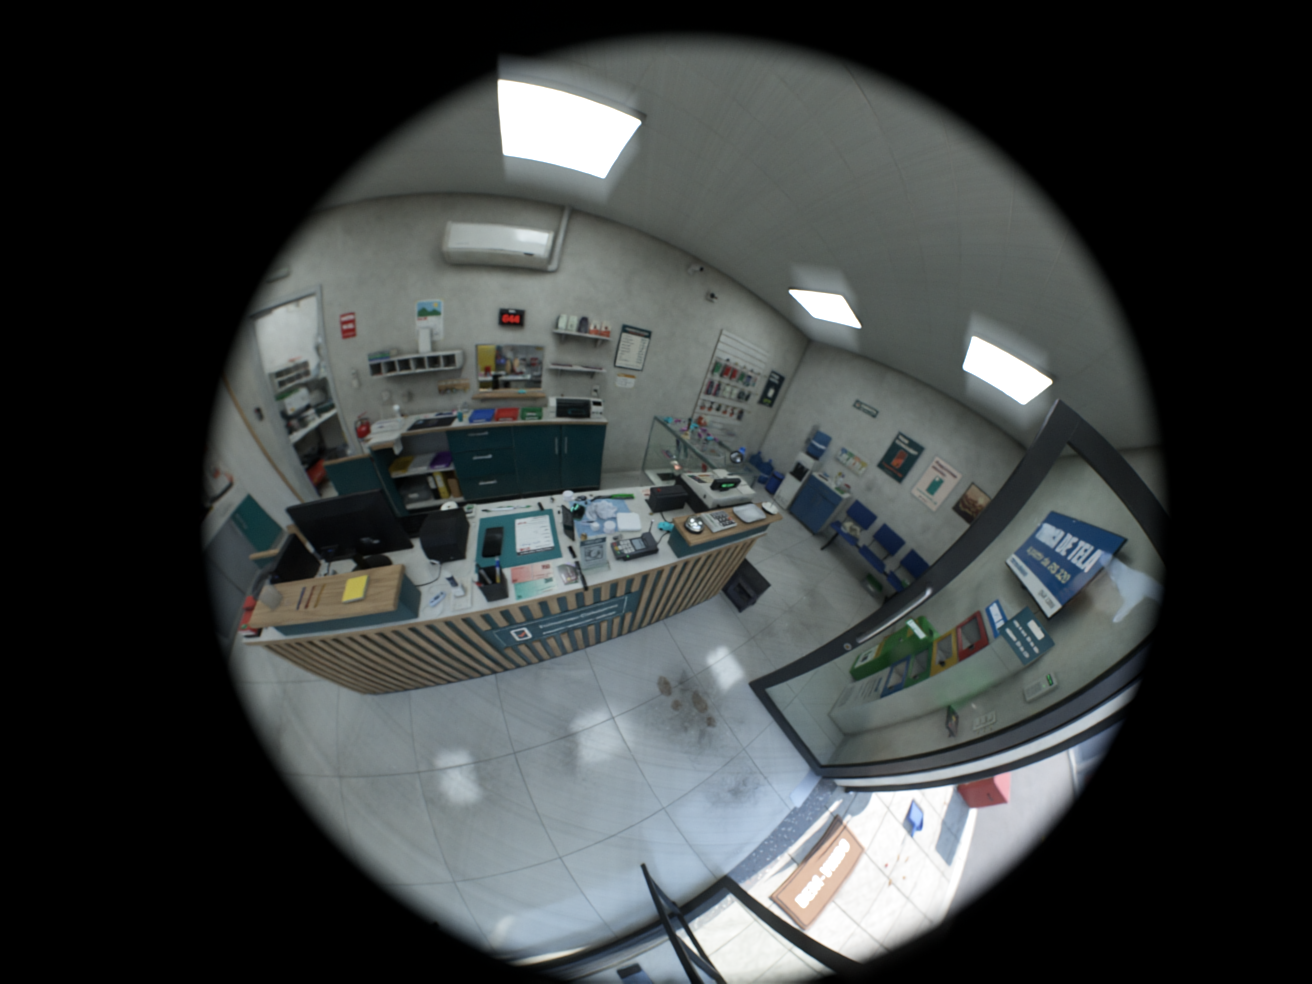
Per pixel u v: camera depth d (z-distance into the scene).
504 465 1.712
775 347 2.796
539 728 0.808
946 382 1.415
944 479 1.860
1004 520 0.321
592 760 0.774
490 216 0.566
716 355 2.483
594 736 0.881
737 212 0.743
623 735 0.931
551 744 0.767
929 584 0.517
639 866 0.362
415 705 0.549
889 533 2.488
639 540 0.941
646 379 2.314
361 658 0.300
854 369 2.538
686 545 0.938
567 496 1.013
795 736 1.020
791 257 1.057
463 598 0.520
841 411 2.872
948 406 1.648
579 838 0.420
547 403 1.926
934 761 0.353
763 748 1.004
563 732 0.841
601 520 1.010
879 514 2.658
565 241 1.001
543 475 2.011
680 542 0.939
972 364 0.819
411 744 0.391
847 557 3.089
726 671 1.409
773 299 2.028
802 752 0.960
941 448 1.837
